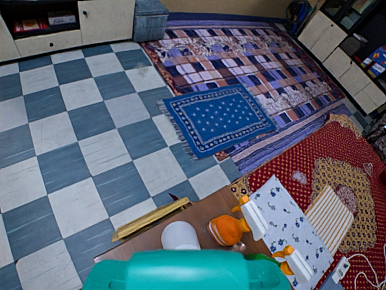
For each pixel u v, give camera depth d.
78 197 1.166
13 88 1.356
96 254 1.049
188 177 1.459
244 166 1.653
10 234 0.940
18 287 0.843
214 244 0.552
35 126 1.281
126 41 1.994
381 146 1.899
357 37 2.571
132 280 0.087
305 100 2.463
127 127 1.506
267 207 0.918
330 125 1.637
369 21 2.602
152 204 1.289
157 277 0.087
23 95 1.360
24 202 1.043
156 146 1.503
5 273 0.851
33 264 0.914
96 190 1.222
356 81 2.780
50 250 0.978
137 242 0.497
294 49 3.210
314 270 0.826
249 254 0.529
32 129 1.264
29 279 0.875
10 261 0.882
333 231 1.092
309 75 2.880
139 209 1.249
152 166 1.417
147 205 1.277
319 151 1.409
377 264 1.080
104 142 1.392
